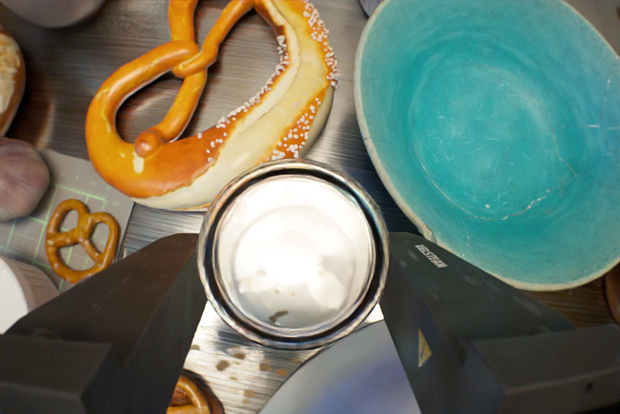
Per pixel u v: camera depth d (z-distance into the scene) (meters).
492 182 0.197
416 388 0.083
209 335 0.197
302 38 0.205
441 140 0.201
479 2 0.185
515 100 0.208
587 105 0.185
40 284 0.177
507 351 0.054
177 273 0.095
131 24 0.236
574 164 0.189
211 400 0.183
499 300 0.082
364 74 0.159
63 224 0.203
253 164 0.182
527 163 0.201
